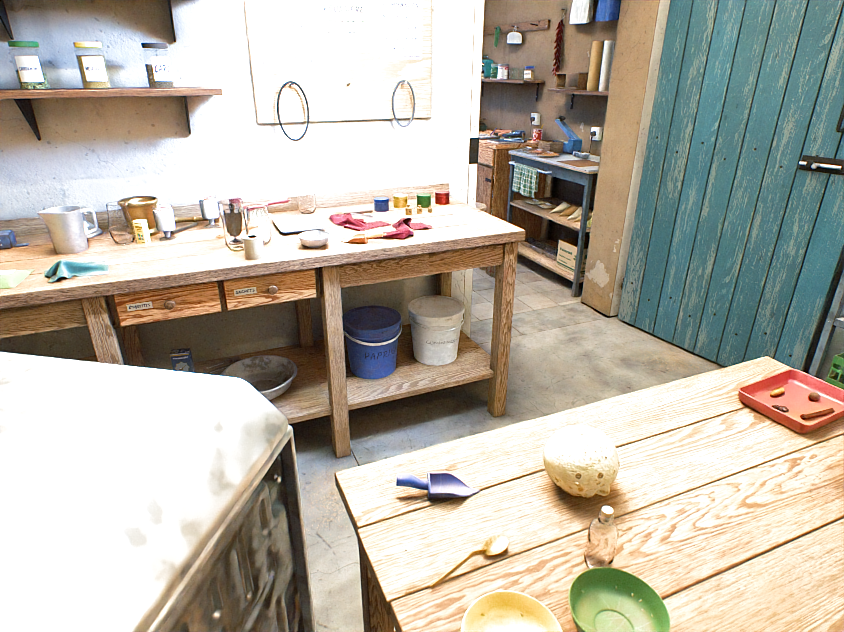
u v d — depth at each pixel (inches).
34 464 27.39
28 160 77.67
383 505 35.24
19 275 63.04
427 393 104.07
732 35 97.24
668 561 31.27
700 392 47.48
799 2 87.62
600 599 28.60
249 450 31.83
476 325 131.51
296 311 100.20
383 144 96.82
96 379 34.82
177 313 68.55
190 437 29.67
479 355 99.23
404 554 31.74
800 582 30.03
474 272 165.23
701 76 103.48
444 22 92.91
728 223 105.05
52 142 77.96
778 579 30.20
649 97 115.24
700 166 107.38
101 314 64.89
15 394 33.23
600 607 28.30
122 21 75.84
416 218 89.20
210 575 28.24
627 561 31.27
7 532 23.40
